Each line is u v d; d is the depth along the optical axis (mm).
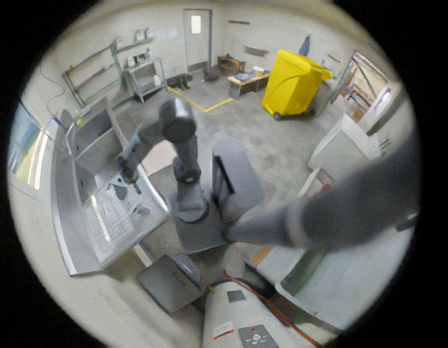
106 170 1105
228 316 478
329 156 1424
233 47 2842
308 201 75
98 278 393
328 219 50
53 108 627
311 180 1524
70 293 148
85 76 1353
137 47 1715
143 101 2476
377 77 2103
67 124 875
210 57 3191
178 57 2591
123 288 500
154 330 330
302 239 73
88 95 1705
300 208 81
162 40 1931
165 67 2612
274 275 607
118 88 2179
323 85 1876
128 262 794
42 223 239
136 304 456
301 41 1526
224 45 2962
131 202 673
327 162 1500
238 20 1971
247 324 361
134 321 308
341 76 1431
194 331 518
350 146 1075
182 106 272
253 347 170
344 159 1232
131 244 547
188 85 2770
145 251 1203
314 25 992
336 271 549
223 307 606
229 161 350
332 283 483
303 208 77
